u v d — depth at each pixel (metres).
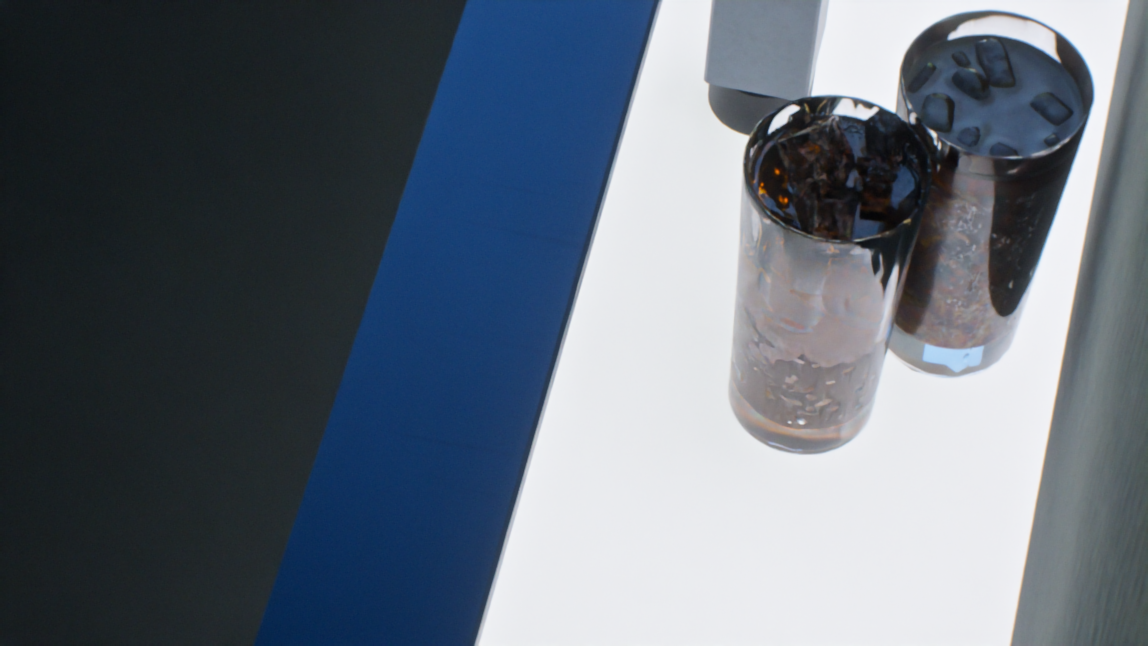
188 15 0.216
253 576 0.279
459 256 1.074
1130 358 0.893
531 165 1.097
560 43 1.128
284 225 0.261
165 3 0.209
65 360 0.203
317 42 0.259
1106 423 0.940
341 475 1.024
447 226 1.081
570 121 1.108
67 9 0.187
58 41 0.187
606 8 1.138
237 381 0.256
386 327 1.057
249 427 0.264
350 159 0.284
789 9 1.346
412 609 0.997
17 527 0.200
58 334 0.200
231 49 0.230
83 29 0.191
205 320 0.240
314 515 1.015
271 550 0.285
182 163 0.222
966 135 1.228
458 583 1.003
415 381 1.045
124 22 0.200
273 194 0.254
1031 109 1.237
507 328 1.058
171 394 0.234
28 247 0.189
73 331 0.203
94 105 0.197
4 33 0.176
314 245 0.275
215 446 0.252
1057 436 1.234
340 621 0.994
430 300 1.064
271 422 0.273
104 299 0.209
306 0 0.252
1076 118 1.235
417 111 0.313
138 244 0.215
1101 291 1.133
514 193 1.090
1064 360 1.315
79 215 0.199
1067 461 1.118
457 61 1.122
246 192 0.245
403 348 1.052
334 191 0.279
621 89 1.117
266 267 0.258
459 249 1.076
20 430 0.196
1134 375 0.861
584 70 1.121
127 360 0.219
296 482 0.290
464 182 1.092
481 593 1.001
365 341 1.053
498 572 1.014
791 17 1.350
